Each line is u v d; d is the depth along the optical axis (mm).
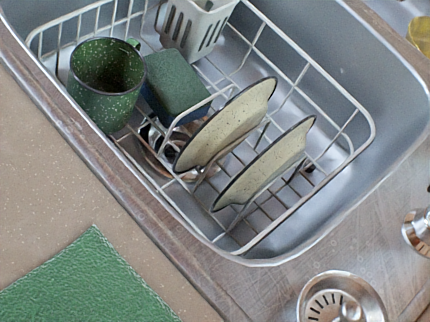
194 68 824
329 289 486
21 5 660
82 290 434
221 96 835
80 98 666
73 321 420
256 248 713
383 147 759
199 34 765
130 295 443
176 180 719
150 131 773
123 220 482
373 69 741
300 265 502
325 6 749
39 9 692
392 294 512
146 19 860
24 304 414
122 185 493
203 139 630
